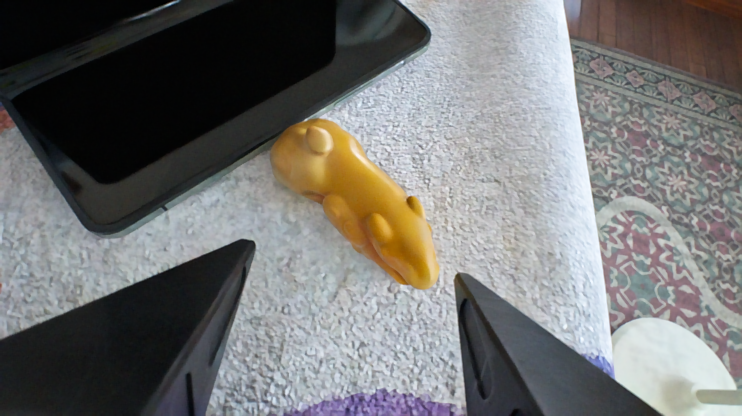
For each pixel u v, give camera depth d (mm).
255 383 108
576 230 135
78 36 134
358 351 116
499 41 174
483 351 83
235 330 114
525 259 131
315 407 108
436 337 120
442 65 170
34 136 124
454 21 183
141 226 122
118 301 65
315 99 144
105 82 136
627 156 1353
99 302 63
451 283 128
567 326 121
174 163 126
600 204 1249
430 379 114
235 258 88
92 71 137
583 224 137
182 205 127
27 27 122
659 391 975
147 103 134
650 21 1721
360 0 169
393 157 147
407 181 143
